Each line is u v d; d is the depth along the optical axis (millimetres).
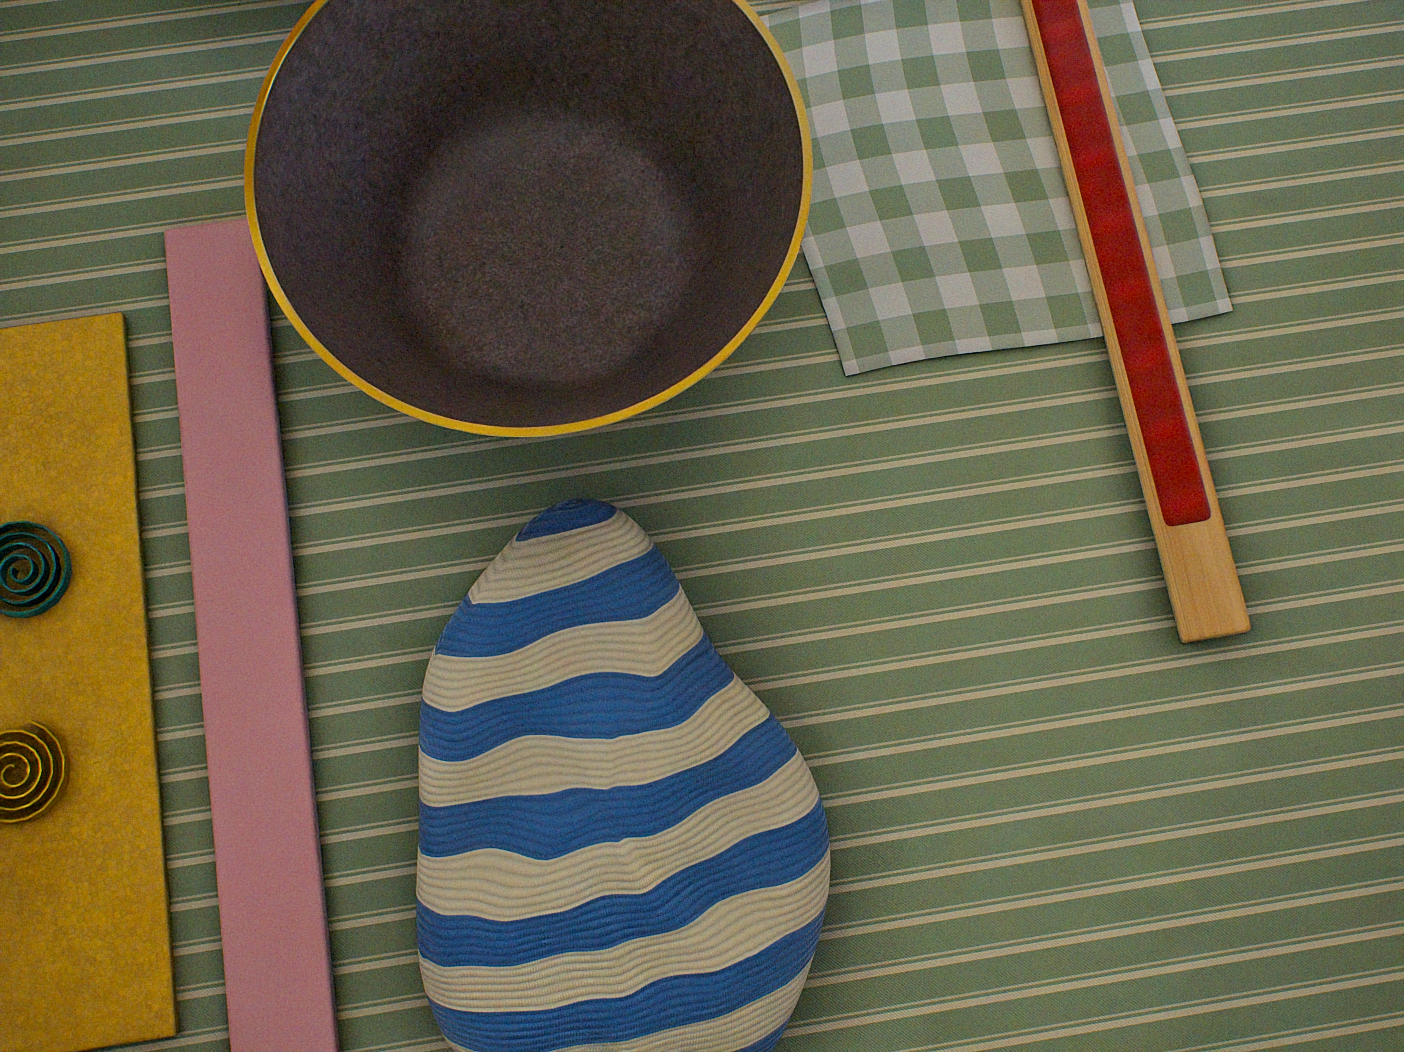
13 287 580
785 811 514
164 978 522
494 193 580
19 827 532
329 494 565
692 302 558
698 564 562
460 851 507
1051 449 575
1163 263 591
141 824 533
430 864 508
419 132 566
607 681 518
